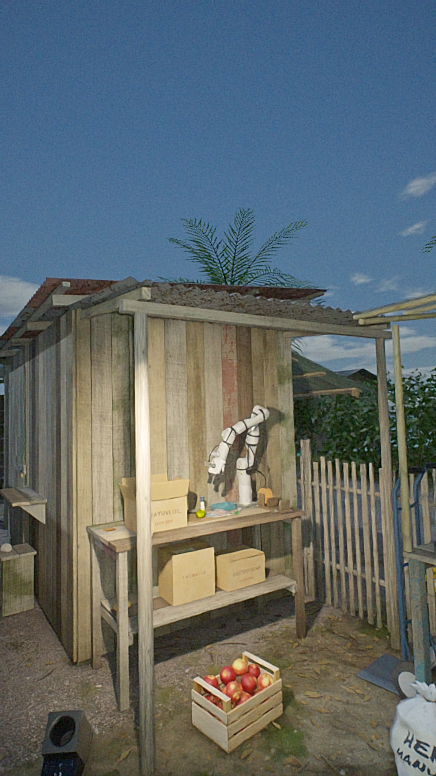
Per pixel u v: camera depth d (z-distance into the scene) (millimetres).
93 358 2901
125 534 2563
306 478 3749
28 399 4152
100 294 2304
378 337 2942
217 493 3335
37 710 2333
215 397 3387
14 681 2597
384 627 3109
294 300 3954
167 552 2747
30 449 4037
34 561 3802
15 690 2511
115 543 2386
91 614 2737
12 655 2882
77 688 2510
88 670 2684
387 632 3038
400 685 2318
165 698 2398
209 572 2806
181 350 3258
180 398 3225
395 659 2696
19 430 4431
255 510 3096
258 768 1912
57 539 3122
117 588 2362
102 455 2887
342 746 2024
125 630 2344
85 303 2571
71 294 3048
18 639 3088
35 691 2495
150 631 1946
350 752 1988
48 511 3372
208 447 3322
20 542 4288
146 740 1906
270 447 3637
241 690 2309
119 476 2938
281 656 2775
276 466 3657
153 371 3125
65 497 2950
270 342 3718
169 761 1965
